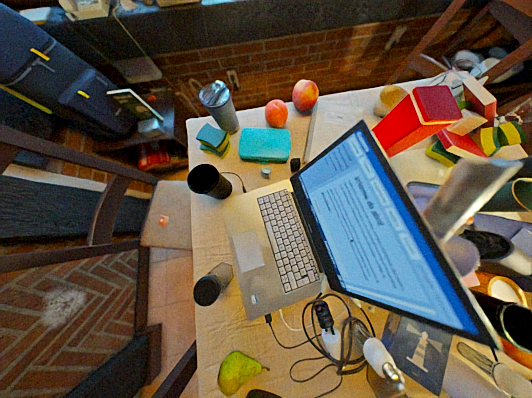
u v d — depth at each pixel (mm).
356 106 457
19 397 487
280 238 339
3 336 480
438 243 151
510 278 294
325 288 299
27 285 542
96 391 600
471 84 343
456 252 169
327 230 285
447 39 1100
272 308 301
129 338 833
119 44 688
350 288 260
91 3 577
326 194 272
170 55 851
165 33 685
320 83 1248
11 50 446
